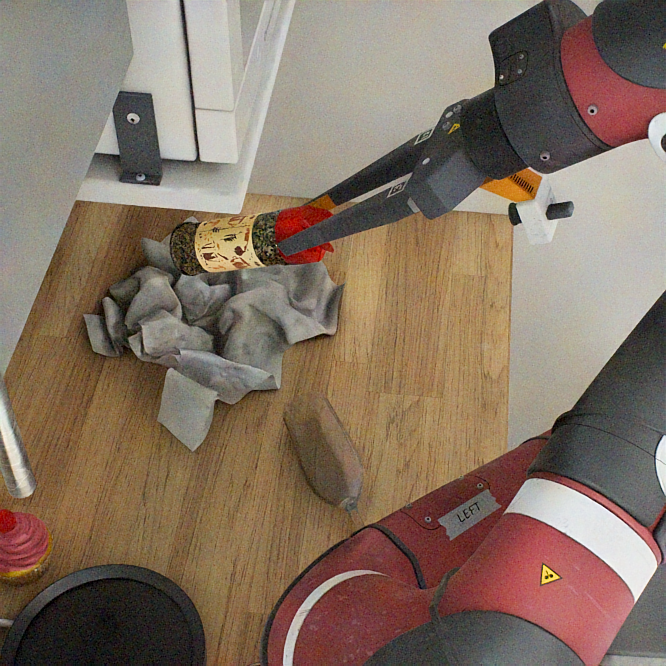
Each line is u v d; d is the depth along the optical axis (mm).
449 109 863
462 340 1334
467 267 1414
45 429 1248
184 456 1224
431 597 668
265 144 1448
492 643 620
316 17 1307
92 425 1251
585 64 724
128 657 1056
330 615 714
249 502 1186
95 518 1173
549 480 674
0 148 546
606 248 1504
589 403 695
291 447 1232
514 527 663
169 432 1245
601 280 1547
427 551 809
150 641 1066
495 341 1333
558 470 670
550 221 839
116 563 1138
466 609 639
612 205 1451
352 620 695
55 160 624
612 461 660
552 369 1687
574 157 768
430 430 1248
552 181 1435
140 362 1311
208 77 812
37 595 1090
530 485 682
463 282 1397
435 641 631
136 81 823
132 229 1457
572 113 738
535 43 761
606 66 715
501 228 1460
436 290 1388
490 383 1292
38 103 591
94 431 1246
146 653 1058
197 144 868
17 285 584
